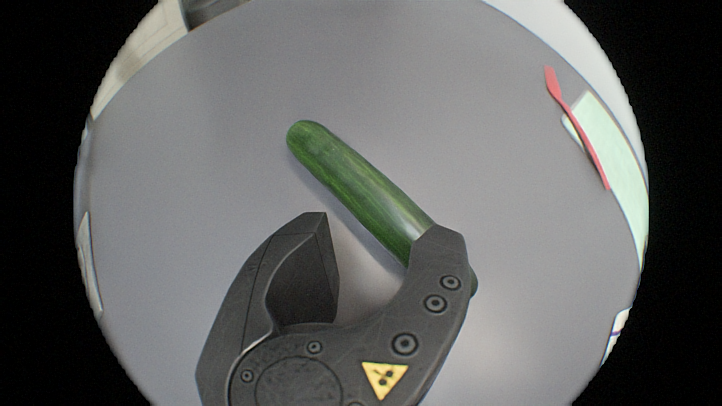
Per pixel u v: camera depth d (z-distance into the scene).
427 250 0.108
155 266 0.196
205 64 0.316
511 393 0.153
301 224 0.132
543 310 0.181
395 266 0.201
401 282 0.196
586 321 0.171
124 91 0.326
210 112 0.270
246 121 0.261
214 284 0.193
